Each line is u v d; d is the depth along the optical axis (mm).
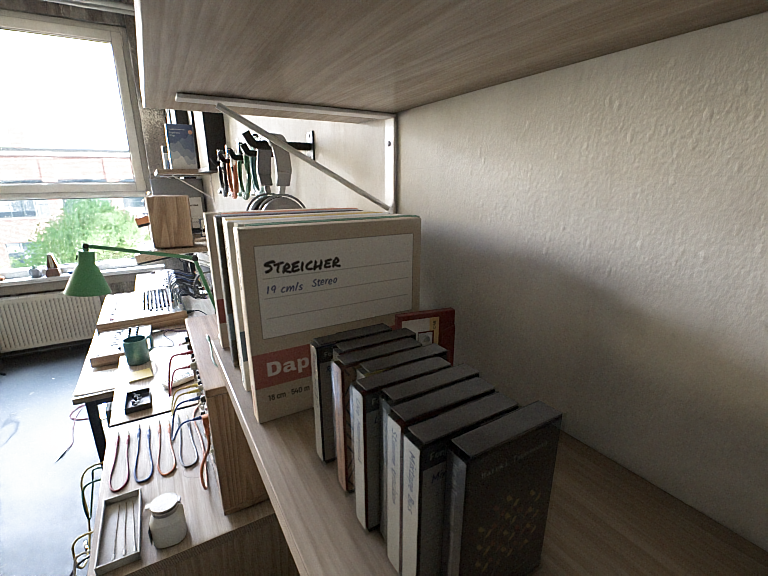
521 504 204
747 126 223
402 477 210
